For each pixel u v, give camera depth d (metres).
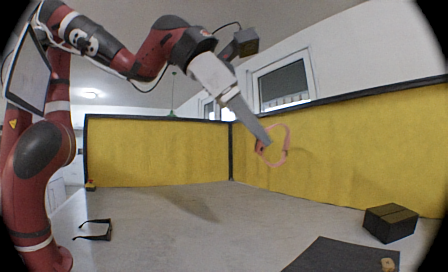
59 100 0.341
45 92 0.284
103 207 0.657
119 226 0.508
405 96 0.391
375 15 0.739
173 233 0.526
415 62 0.552
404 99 0.397
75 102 3.573
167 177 1.300
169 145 1.328
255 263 0.356
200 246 0.452
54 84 0.322
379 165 0.509
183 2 1.134
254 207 0.815
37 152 0.183
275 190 1.091
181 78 2.966
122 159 1.132
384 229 0.286
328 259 0.304
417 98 0.338
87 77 2.293
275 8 1.197
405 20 0.517
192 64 0.279
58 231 0.327
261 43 1.844
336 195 0.692
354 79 1.056
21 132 0.173
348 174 0.655
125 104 4.473
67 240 0.305
